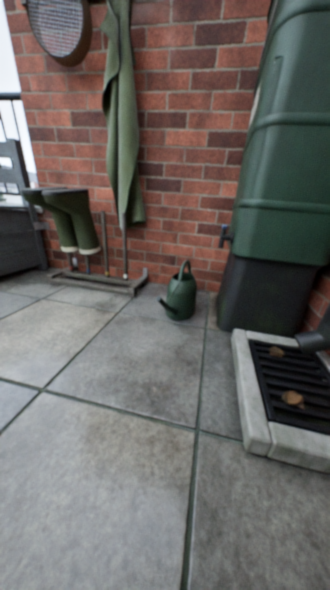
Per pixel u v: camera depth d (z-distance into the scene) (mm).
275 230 644
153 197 1104
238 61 815
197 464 395
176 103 913
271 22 593
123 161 938
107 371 595
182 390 554
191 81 871
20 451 391
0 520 306
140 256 1269
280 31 487
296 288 726
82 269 1404
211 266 1199
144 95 925
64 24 880
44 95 1010
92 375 577
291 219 622
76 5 847
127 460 391
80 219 1037
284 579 277
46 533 298
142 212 1104
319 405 486
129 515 322
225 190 1017
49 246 1381
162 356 675
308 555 298
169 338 772
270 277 731
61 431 431
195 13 785
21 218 1173
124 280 1183
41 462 377
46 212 1278
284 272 715
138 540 299
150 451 409
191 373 615
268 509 342
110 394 524
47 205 949
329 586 274
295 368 594
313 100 503
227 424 474
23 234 1201
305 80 492
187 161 999
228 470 389
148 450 410
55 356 635
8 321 790
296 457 393
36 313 861
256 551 298
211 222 1095
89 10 811
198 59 837
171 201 1093
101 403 500
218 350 728
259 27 765
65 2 781
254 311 790
